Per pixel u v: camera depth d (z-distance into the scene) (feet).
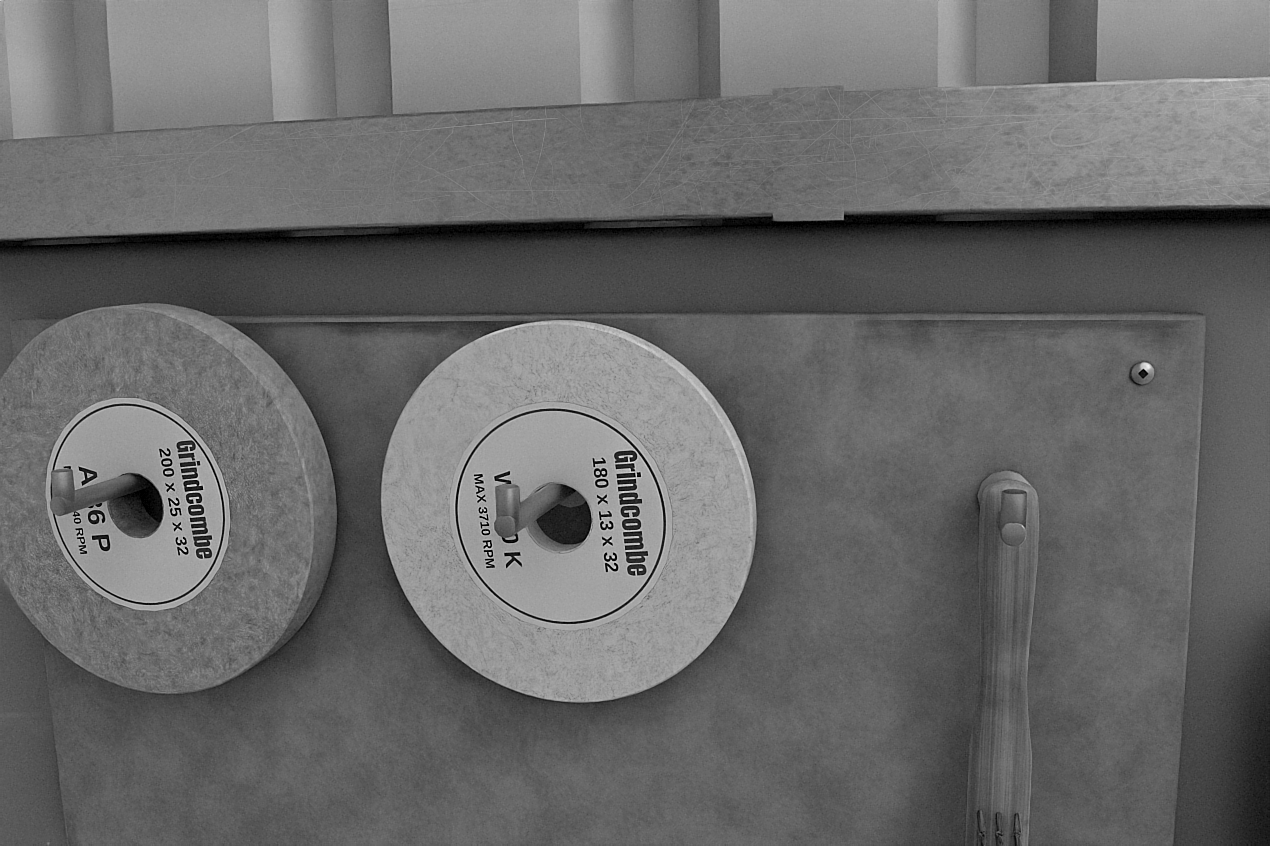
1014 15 1.869
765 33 1.853
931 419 1.735
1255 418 1.671
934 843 1.834
